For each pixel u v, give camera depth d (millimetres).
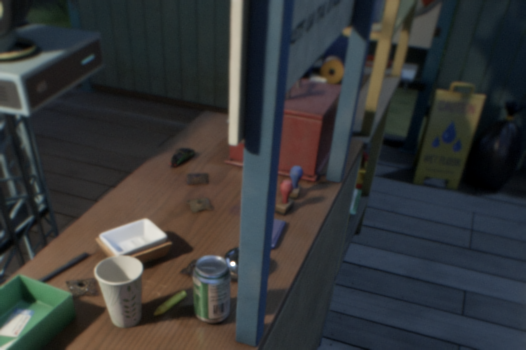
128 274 914
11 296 934
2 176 3010
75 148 3308
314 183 1340
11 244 1455
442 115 2935
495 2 2833
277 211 1223
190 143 1479
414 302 2349
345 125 1245
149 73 3759
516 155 2958
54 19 7126
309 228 1186
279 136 665
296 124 1275
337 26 982
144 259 1046
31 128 1420
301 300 1234
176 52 3590
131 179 1315
